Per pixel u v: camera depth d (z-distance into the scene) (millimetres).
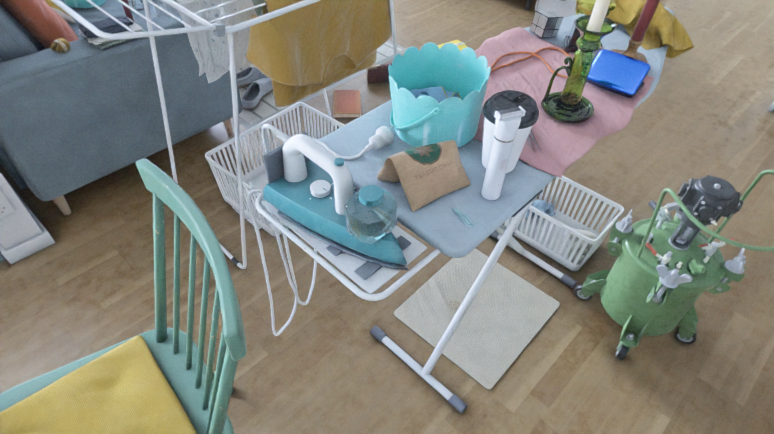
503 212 840
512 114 748
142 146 2041
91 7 2343
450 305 1755
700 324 1733
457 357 1617
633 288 1516
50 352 1611
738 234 2031
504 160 797
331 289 1798
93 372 1056
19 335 1651
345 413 1488
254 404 1502
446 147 860
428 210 840
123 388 1037
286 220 839
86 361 1099
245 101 2523
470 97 868
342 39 1593
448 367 1597
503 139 767
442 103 859
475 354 1626
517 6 3511
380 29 1685
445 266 1877
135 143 2012
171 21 1914
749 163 2346
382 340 1636
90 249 1906
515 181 895
